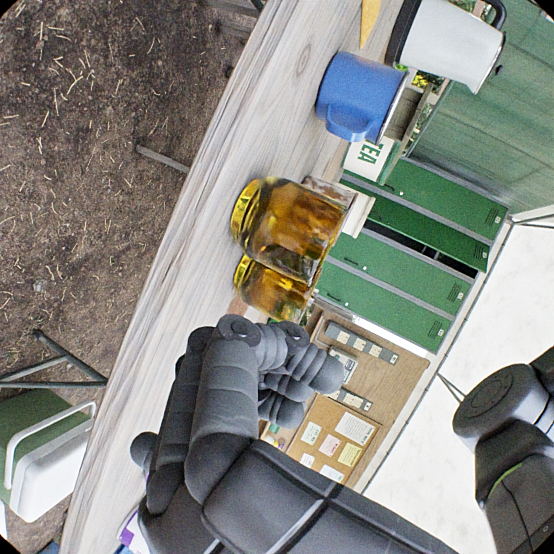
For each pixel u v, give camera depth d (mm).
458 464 2176
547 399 238
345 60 318
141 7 857
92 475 265
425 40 588
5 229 804
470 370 2466
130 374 249
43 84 717
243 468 56
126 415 255
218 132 224
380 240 2345
